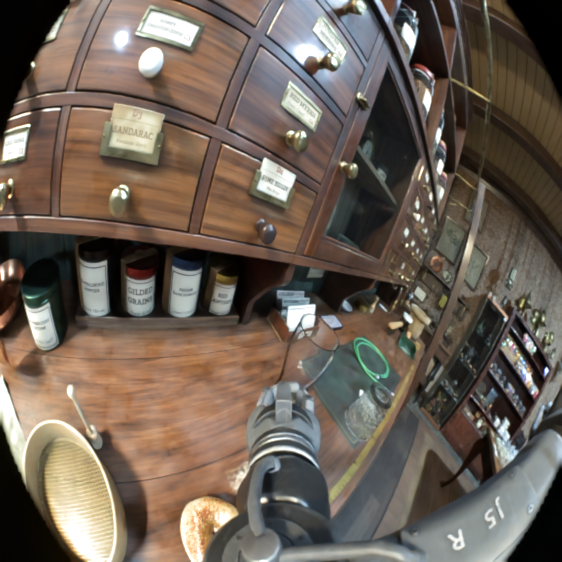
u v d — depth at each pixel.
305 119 0.239
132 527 0.084
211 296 0.415
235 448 0.257
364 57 0.228
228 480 0.212
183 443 0.219
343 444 0.344
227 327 0.461
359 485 1.064
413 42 0.252
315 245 0.383
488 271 1.699
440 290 2.289
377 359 0.685
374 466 1.233
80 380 0.159
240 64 0.157
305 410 0.179
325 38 0.182
